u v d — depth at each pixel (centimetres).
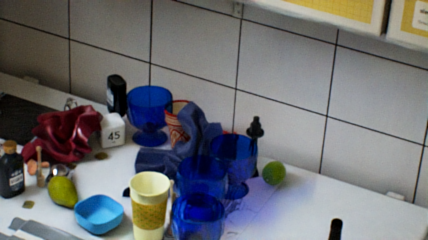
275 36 272.7
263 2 234.0
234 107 288.5
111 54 298.9
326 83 272.2
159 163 279.3
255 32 274.8
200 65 287.1
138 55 294.8
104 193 268.1
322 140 280.5
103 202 260.9
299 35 269.6
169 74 293.0
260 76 280.1
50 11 301.7
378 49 261.3
